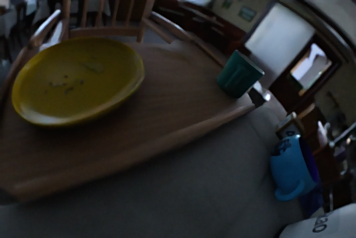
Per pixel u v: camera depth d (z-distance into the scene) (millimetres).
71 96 93
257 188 146
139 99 135
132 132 110
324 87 1829
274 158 164
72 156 76
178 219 94
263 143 211
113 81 123
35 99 71
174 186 111
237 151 170
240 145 180
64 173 58
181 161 129
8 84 55
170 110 143
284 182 136
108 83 119
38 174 53
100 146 91
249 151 181
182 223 93
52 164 64
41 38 123
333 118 1660
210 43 3664
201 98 180
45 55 93
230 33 3432
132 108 124
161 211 93
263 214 123
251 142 196
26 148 55
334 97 1588
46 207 52
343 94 1386
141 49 201
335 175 668
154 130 120
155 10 2639
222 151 158
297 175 121
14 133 51
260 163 175
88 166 69
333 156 688
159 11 2641
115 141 99
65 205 62
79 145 83
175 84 175
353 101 1146
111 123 106
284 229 101
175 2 2875
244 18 2900
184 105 157
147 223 83
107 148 93
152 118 127
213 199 116
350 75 1063
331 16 650
